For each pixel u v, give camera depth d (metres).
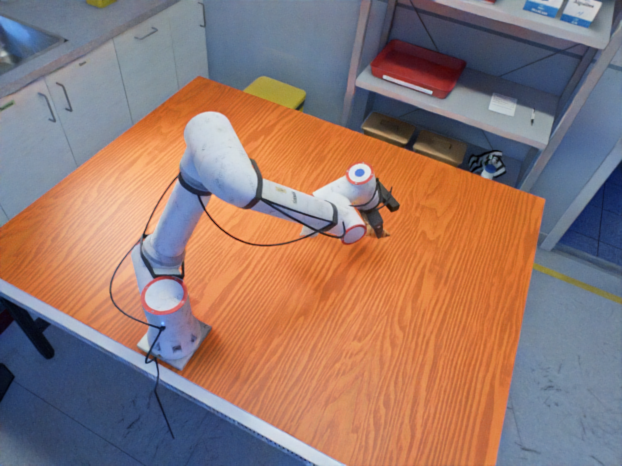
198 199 1.116
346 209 1.240
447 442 1.217
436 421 1.251
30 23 2.068
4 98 1.788
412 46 2.181
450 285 1.556
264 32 2.583
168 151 1.882
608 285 2.524
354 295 1.497
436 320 1.461
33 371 1.954
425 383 1.320
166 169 1.811
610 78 1.952
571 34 1.548
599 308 2.417
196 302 1.431
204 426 1.866
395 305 1.485
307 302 1.464
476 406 1.288
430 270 1.591
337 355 1.354
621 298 2.472
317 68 2.576
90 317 1.367
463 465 1.183
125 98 2.375
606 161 2.170
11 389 1.898
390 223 1.721
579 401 2.070
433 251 1.649
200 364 1.301
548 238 2.591
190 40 2.660
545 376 2.136
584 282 2.524
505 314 1.498
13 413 1.838
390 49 2.206
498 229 1.748
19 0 2.200
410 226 1.720
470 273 1.597
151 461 1.766
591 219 2.858
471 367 1.365
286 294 1.477
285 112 2.127
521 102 2.017
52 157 2.107
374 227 1.440
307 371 1.314
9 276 1.436
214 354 1.324
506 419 1.989
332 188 1.302
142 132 1.947
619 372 2.182
